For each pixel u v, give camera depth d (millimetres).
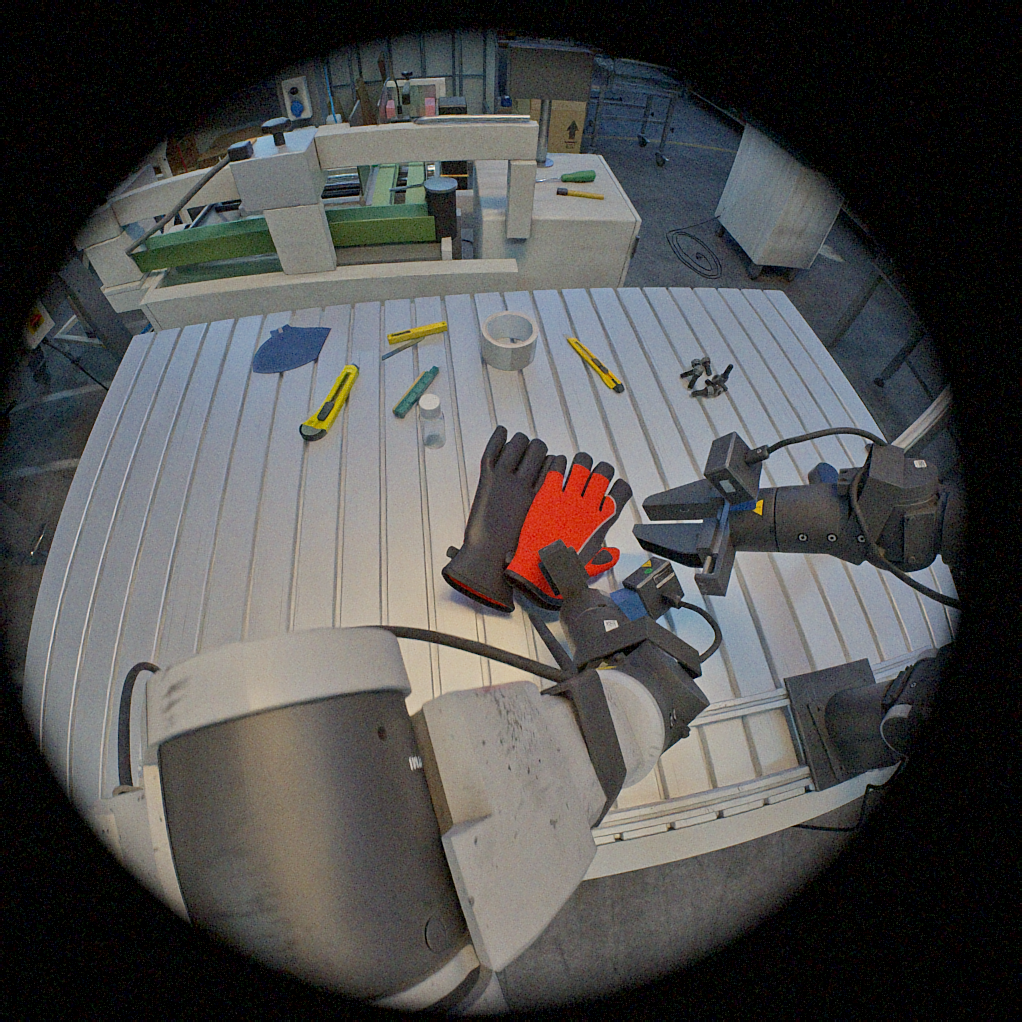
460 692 101
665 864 1014
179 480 608
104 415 673
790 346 759
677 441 644
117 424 667
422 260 1024
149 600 521
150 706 78
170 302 987
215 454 630
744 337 766
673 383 702
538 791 103
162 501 591
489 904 73
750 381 714
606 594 389
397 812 78
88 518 577
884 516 268
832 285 2269
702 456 631
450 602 524
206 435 647
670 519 440
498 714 107
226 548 557
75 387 1834
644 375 709
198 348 748
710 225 2517
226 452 631
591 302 821
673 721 228
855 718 382
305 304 1043
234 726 73
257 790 69
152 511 584
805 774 413
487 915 71
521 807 94
